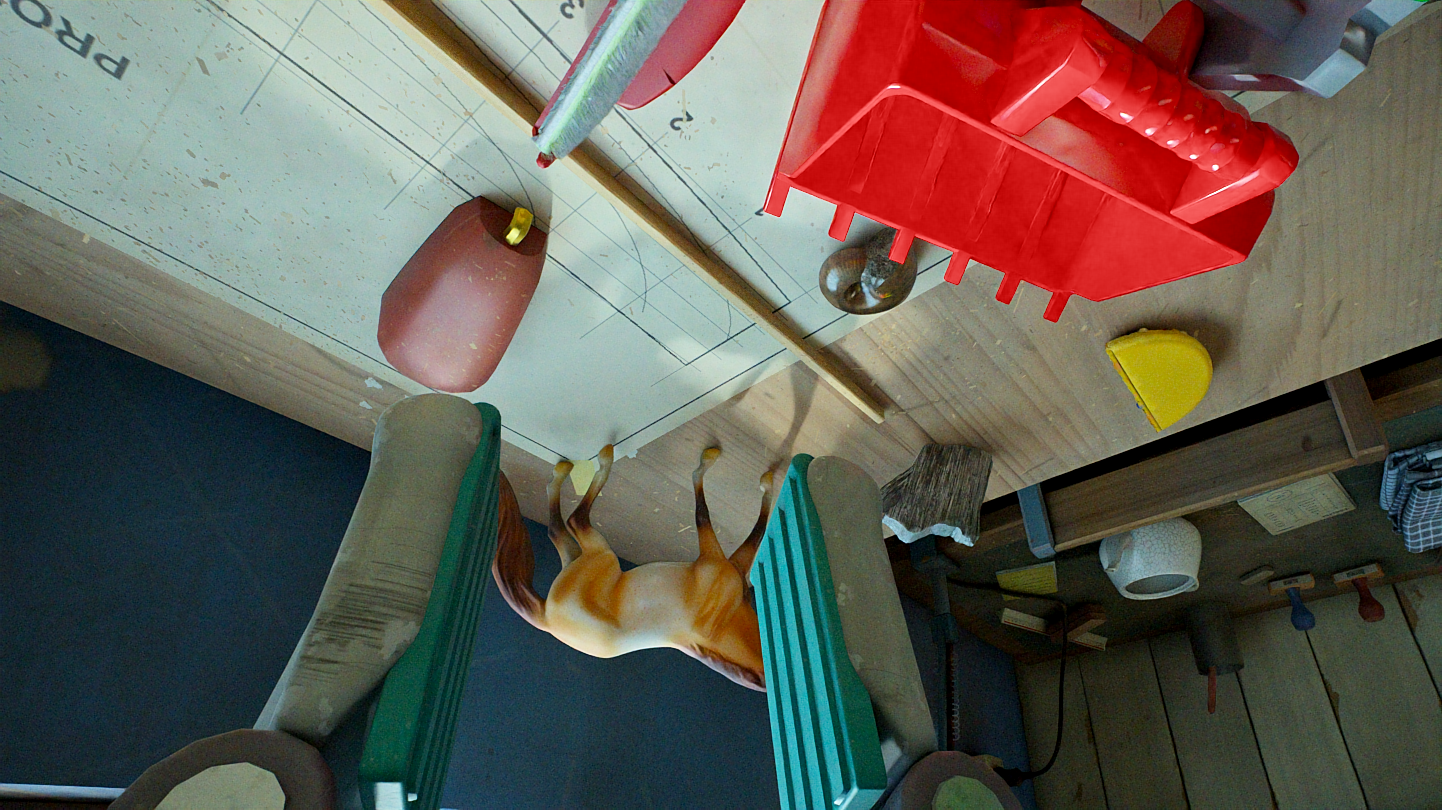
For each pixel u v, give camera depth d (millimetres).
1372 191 352
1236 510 999
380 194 328
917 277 386
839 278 355
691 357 433
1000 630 1386
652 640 463
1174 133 194
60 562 419
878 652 84
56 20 265
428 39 264
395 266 363
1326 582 1245
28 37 270
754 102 299
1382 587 1274
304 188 324
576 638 450
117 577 436
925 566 1082
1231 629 1289
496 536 103
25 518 413
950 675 1023
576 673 678
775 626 102
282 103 291
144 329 394
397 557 73
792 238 360
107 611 428
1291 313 423
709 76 289
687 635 460
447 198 331
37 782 390
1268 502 969
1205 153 200
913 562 1073
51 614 410
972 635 1481
